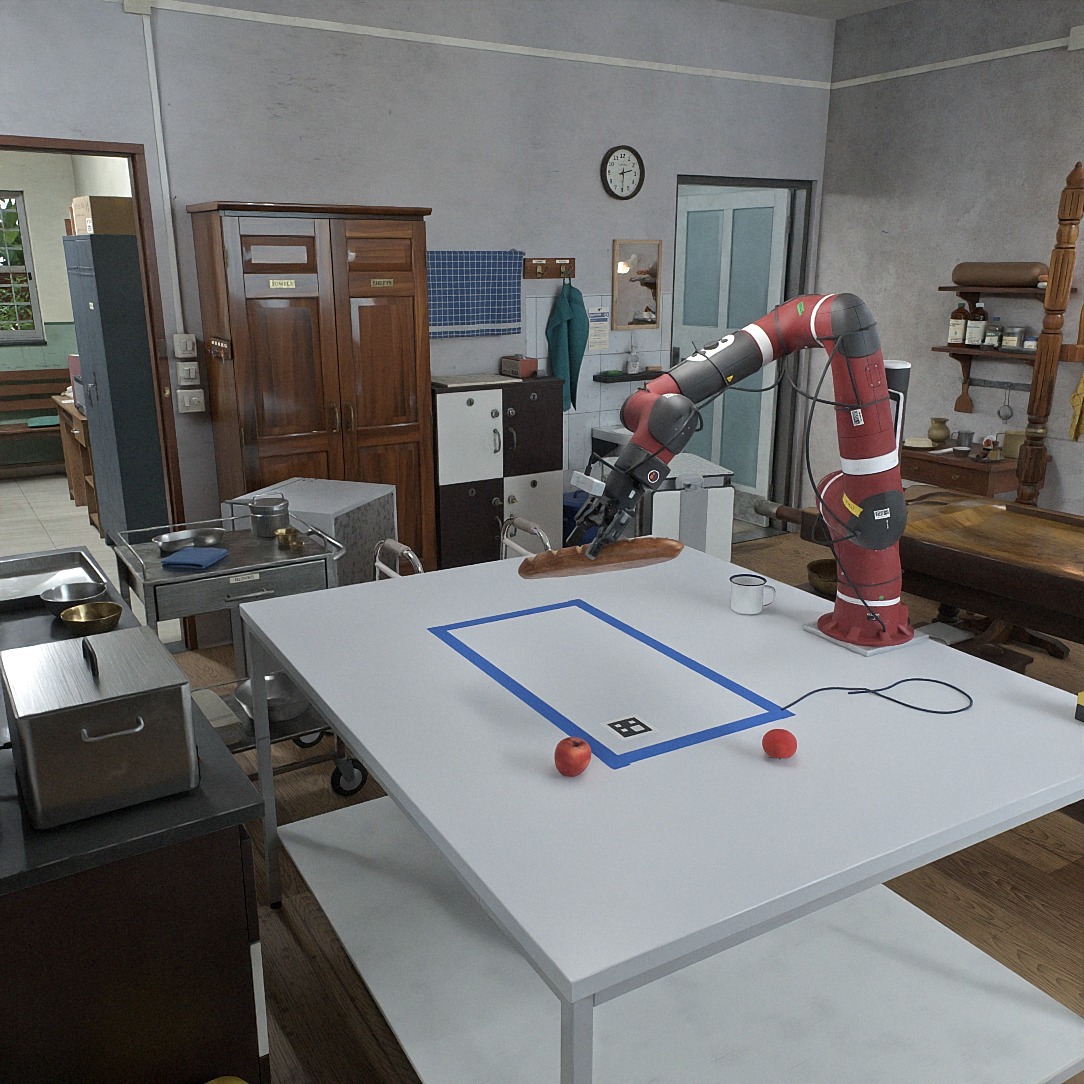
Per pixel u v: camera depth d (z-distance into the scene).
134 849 1.559
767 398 6.349
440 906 2.388
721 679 2.075
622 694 2.004
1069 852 3.015
